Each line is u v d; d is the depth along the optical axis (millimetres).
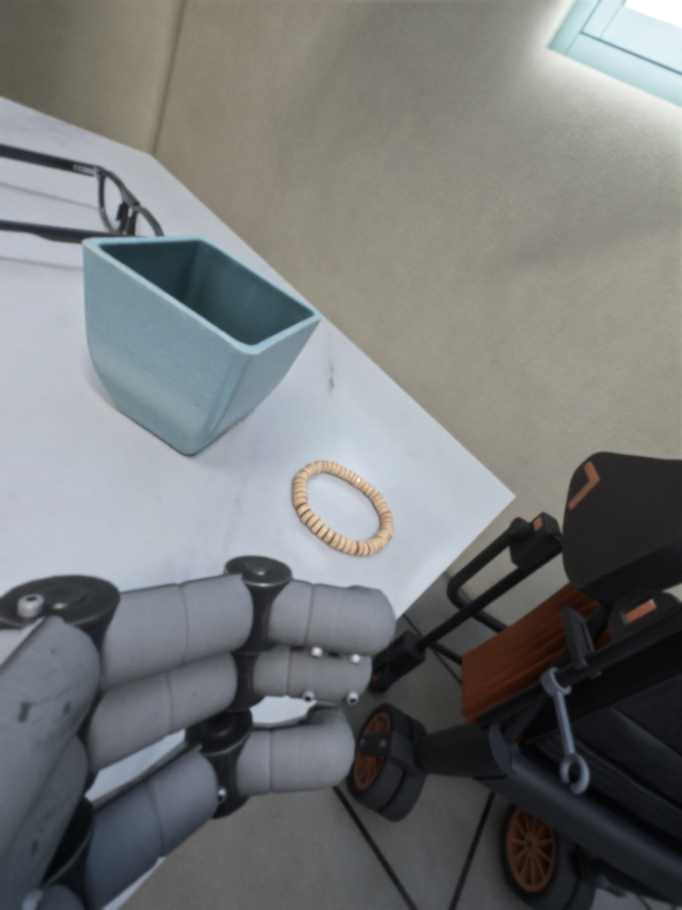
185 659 67
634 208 926
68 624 53
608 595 506
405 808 709
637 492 516
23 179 379
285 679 85
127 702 69
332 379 391
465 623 1272
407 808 709
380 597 81
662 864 540
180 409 196
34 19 1421
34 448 189
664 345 939
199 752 79
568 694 534
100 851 65
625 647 440
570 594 639
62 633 51
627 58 904
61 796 55
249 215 1637
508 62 1019
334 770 82
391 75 1197
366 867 723
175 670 76
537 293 1075
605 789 539
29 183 379
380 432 362
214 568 190
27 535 161
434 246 1215
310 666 85
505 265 1108
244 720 87
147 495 201
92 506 183
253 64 1488
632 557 468
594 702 496
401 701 980
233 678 82
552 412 1106
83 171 367
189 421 199
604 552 510
